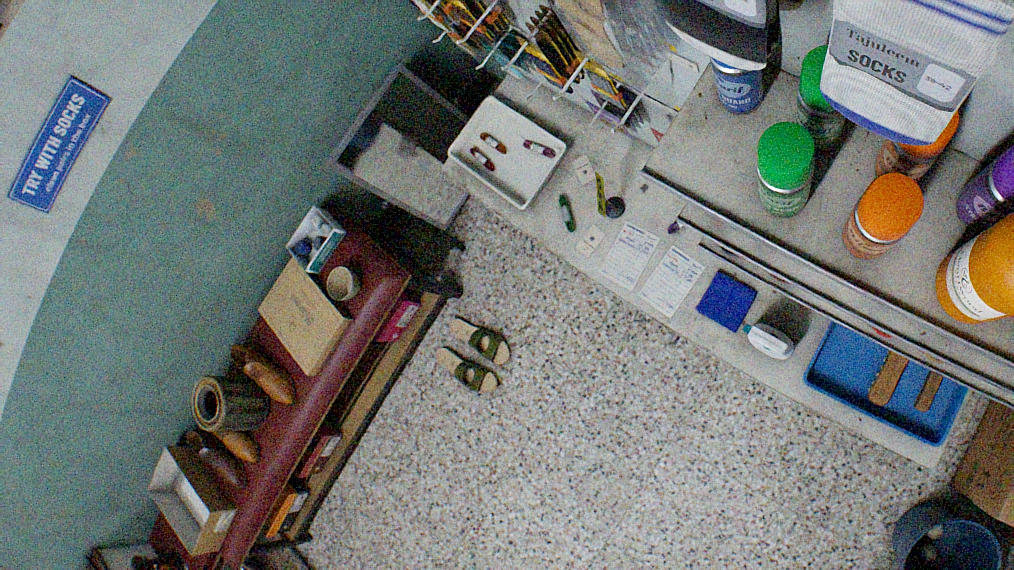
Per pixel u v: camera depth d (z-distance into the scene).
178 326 1.239
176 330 1.234
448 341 1.800
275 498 1.237
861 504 1.405
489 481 1.564
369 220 1.891
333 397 1.375
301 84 1.436
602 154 1.484
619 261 1.348
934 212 0.558
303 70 1.426
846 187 0.585
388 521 1.513
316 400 1.342
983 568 1.102
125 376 1.076
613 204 1.406
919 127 0.346
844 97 0.367
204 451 1.183
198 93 1.145
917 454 1.050
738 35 0.380
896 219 0.415
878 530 1.359
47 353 0.830
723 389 1.628
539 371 1.721
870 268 0.543
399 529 1.498
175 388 1.255
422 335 1.819
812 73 0.481
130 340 1.085
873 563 1.312
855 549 1.342
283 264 1.576
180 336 1.251
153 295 1.143
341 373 1.395
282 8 1.294
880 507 1.391
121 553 1.003
